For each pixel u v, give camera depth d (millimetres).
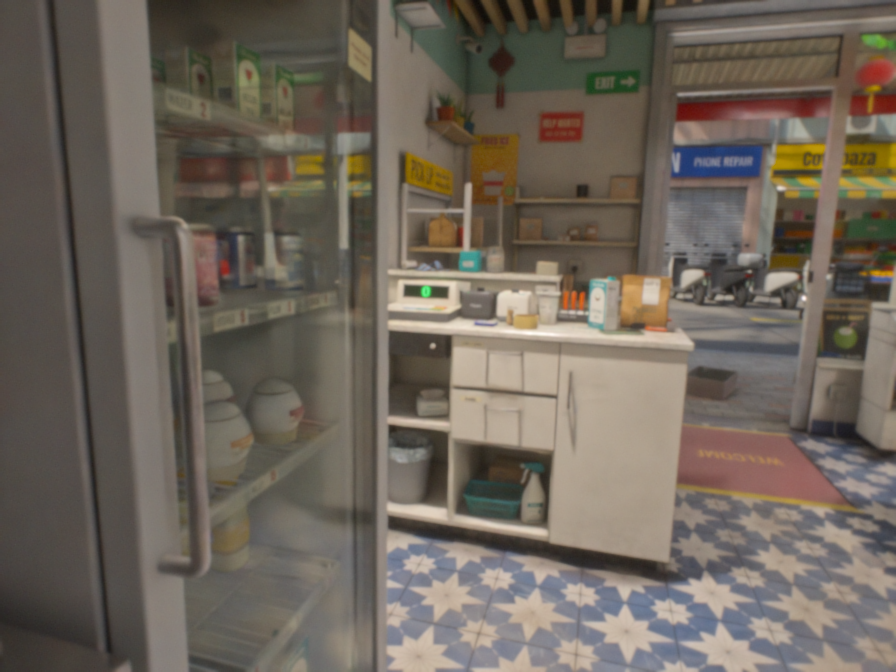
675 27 3470
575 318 2265
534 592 1962
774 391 4703
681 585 2020
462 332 2076
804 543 2321
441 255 3618
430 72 3163
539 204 3925
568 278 3668
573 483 2059
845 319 4687
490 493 2487
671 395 1915
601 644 1717
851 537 2377
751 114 5002
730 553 2235
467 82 3934
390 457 2319
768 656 1681
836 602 1942
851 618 1861
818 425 3643
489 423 2114
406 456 2299
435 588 1973
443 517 2268
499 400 2089
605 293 2066
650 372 1922
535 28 3755
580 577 2055
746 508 2618
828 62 4318
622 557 2131
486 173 3993
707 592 1983
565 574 2072
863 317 4678
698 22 3431
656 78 3534
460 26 3697
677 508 2603
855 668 1641
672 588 2001
